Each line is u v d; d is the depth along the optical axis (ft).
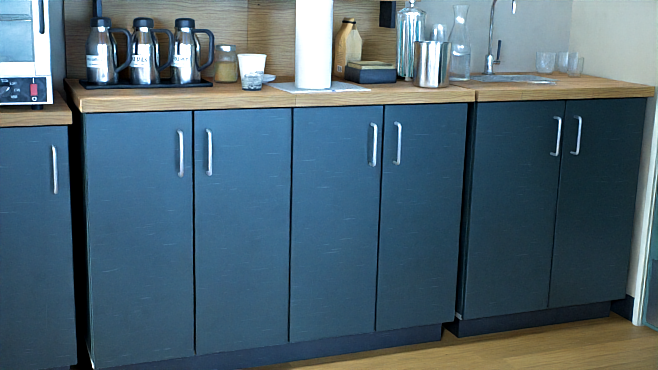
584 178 10.320
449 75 9.587
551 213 10.253
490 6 11.324
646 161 10.628
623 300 11.166
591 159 10.297
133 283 8.547
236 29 10.059
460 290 10.130
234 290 8.963
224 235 8.790
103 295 8.461
